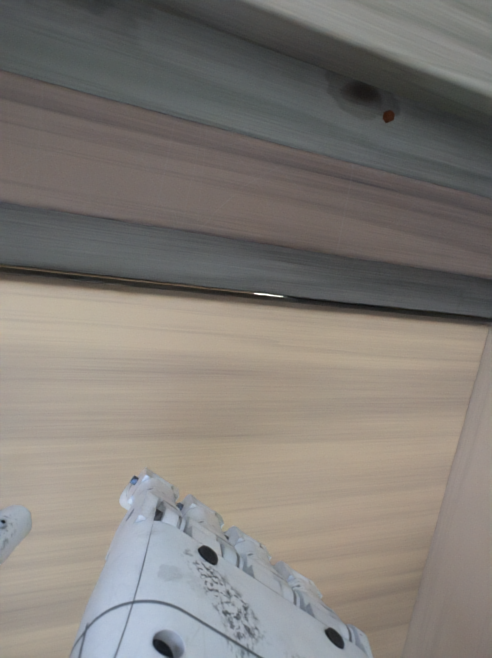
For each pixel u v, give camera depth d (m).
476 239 0.269
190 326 0.243
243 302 0.255
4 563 0.233
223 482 0.273
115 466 0.244
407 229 0.248
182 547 0.127
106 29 0.230
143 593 0.107
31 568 0.239
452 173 0.334
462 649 0.338
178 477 0.261
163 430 0.250
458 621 0.342
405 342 0.304
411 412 0.321
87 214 0.186
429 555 0.365
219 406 0.260
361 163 0.303
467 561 0.338
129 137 0.184
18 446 0.223
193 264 0.275
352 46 0.207
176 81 0.248
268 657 0.110
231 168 0.203
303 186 0.219
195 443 0.260
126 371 0.235
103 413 0.235
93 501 0.244
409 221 0.248
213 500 0.274
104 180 0.184
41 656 0.253
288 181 0.215
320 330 0.275
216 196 0.203
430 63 0.221
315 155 0.218
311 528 0.309
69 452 0.233
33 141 0.172
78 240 0.247
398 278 0.337
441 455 0.343
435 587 0.359
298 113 0.278
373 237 0.241
